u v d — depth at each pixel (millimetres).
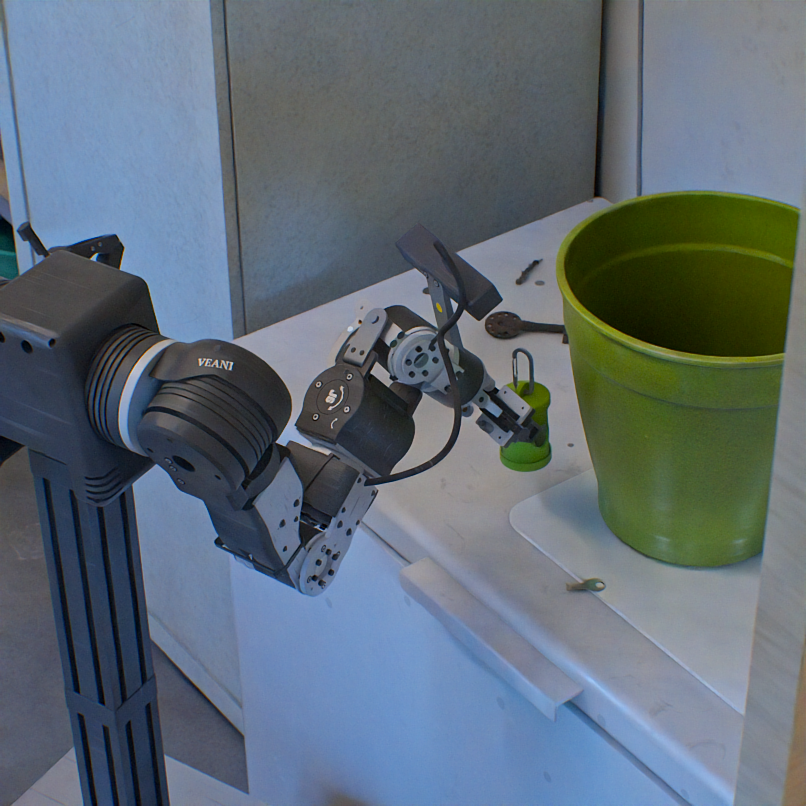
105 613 1853
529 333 2351
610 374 1863
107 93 2540
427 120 2503
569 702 1954
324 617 2325
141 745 1978
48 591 3297
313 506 1824
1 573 3334
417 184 2544
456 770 2190
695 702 1859
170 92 2396
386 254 2568
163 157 2474
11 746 3013
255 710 2597
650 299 2070
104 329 1678
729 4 2418
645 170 2665
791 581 975
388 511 2099
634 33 2582
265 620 2466
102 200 2670
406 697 2226
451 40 2465
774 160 2454
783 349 2061
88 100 2594
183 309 2583
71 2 2532
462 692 2114
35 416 1700
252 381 1635
